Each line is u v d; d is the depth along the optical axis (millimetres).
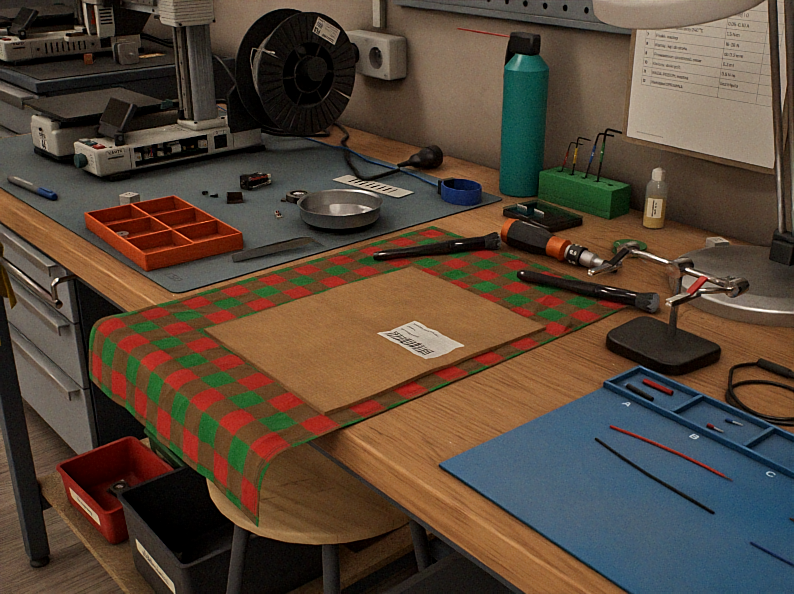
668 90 1176
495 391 851
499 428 793
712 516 676
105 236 1204
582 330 969
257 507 759
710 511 679
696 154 1170
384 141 1700
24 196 1392
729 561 630
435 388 854
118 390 944
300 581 1645
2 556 2021
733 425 791
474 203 1347
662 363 876
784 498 696
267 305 1025
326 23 1534
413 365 881
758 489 706
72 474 1880
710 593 602
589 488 708
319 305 1008
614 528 663
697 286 840
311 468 1232
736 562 630
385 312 992
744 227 1216
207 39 1517
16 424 1852
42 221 1292
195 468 837
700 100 1145
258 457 759
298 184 1445
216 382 861
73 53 2028
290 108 1539
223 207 1341
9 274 2288
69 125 1554
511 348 929
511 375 879
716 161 1151
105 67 1946
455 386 860
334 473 1222
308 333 947
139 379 904
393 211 1323
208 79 1539
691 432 780
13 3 2353
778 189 1039
